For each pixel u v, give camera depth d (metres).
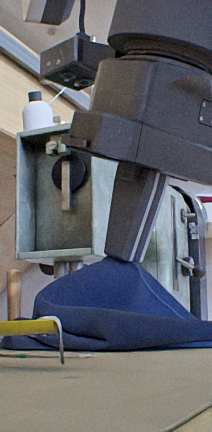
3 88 0.955
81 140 0.338
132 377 0.155
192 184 1.774
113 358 0.244
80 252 0.611
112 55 0.403
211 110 0.386
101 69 0.364
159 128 0.352
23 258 0.637
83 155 0.670
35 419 0.086
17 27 1.044
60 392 0.123
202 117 0.380
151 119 0.346
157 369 0.180
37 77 1.069
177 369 0.178
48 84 1.090
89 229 0.653
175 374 0.161
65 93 1.137
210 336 0.315
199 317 0.931
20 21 1.036
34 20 0.109
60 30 1.123
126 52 0.380
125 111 0.345
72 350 0.325
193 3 0.338
